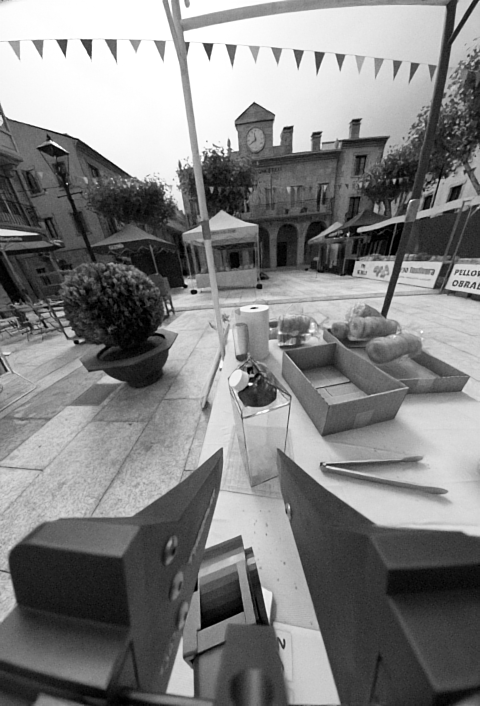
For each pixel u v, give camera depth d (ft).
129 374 5.373
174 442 4.113
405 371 1.948
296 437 1.382
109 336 4.733
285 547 0.837
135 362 4.864
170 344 5.802
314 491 0.212
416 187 2.077
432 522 0.846
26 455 4.032
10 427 4.901
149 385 6.283
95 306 4.413
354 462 1.136
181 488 0.221
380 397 1.266
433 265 14.948
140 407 5.287
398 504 0.935
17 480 3.495
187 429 4.422
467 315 9.672
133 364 4.817
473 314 9.745
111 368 4.754
